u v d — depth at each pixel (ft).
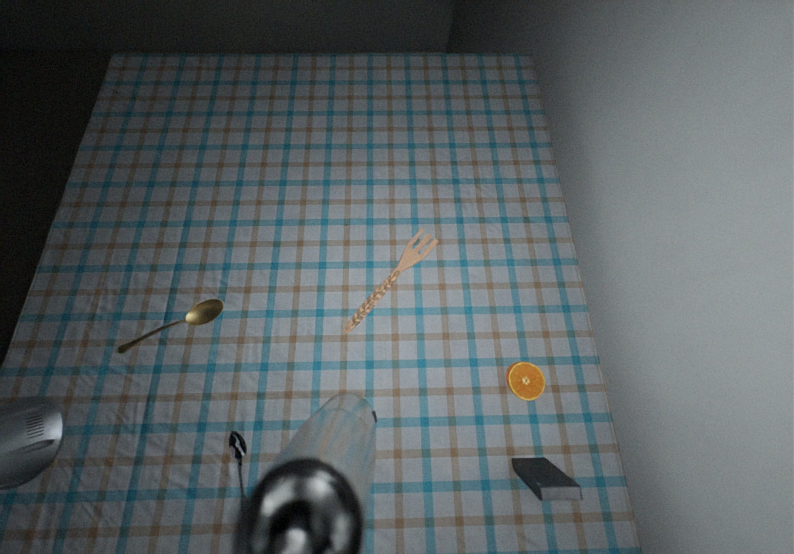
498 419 1.391
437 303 1.553
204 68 2.017
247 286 1.566
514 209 1.725
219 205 1.707
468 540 1.251
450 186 1.766
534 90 1.998
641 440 1.377
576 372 1.459
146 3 5.005
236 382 1.424
